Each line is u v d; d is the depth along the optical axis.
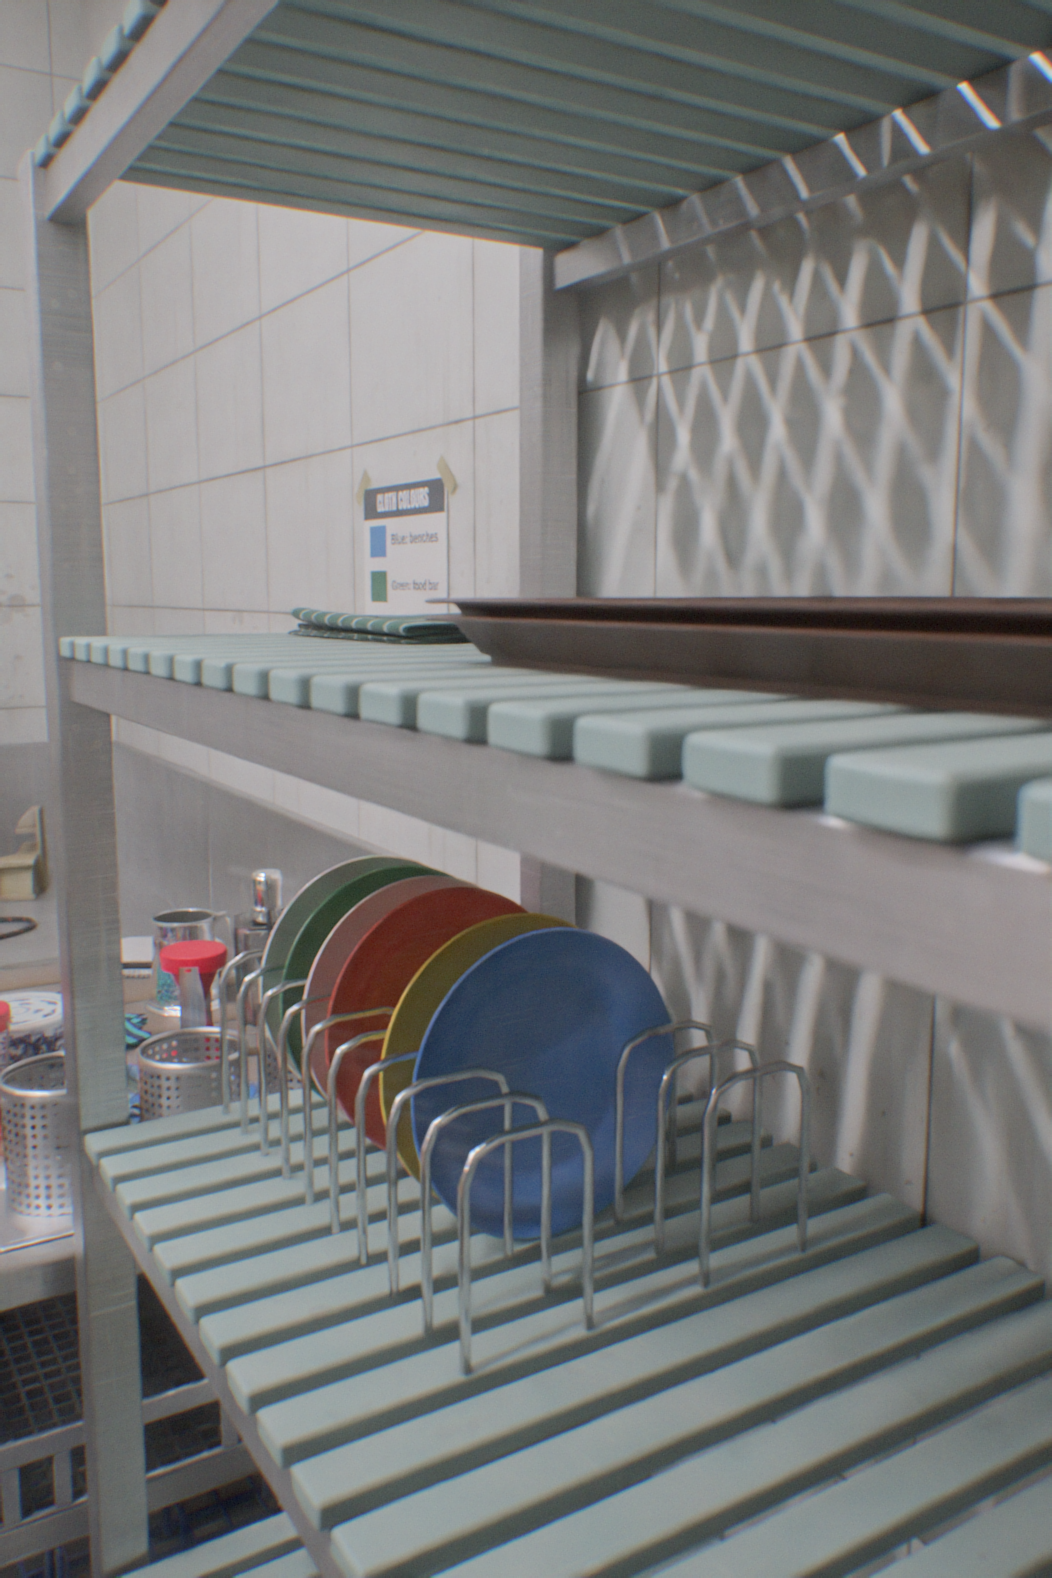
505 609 0.518
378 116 0.745
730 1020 0.989
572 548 1.095
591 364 1.084
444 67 0.675
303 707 0.515
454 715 0.390
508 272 1.188
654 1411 0.615
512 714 0.361
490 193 0.891
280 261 1.666
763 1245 0.770
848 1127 0.887
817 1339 0.674
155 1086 1.153
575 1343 0.676
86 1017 0.925
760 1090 0.785
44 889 2.355
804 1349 0.665
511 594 1.225
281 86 0.702
